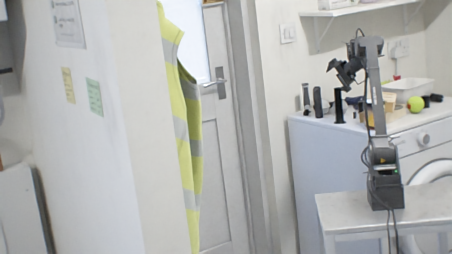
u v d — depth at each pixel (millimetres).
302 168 2831
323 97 2980
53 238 2335
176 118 1687
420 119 2507
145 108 1475
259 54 2772
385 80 2949
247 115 2910
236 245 3102
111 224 1705
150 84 1473
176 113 1687
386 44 3139
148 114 1481
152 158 1503
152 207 1522
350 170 2552
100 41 1466
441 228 1823
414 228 1826
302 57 2883
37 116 2129
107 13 1395
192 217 1738
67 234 2142
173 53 1674
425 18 3236
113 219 1681
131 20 1426
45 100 1995
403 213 1883
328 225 1863
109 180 1636
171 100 1681
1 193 2175
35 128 2190
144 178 1500
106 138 1583
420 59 3278
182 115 1696
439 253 2134
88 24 1508
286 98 2869
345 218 1897
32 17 1908
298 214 2940
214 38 2871
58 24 1694
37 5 1835
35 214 2246
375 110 1983
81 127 1738
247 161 3003
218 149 2985
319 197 2086
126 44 1428
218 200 3026
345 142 2539
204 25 2840
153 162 1506
